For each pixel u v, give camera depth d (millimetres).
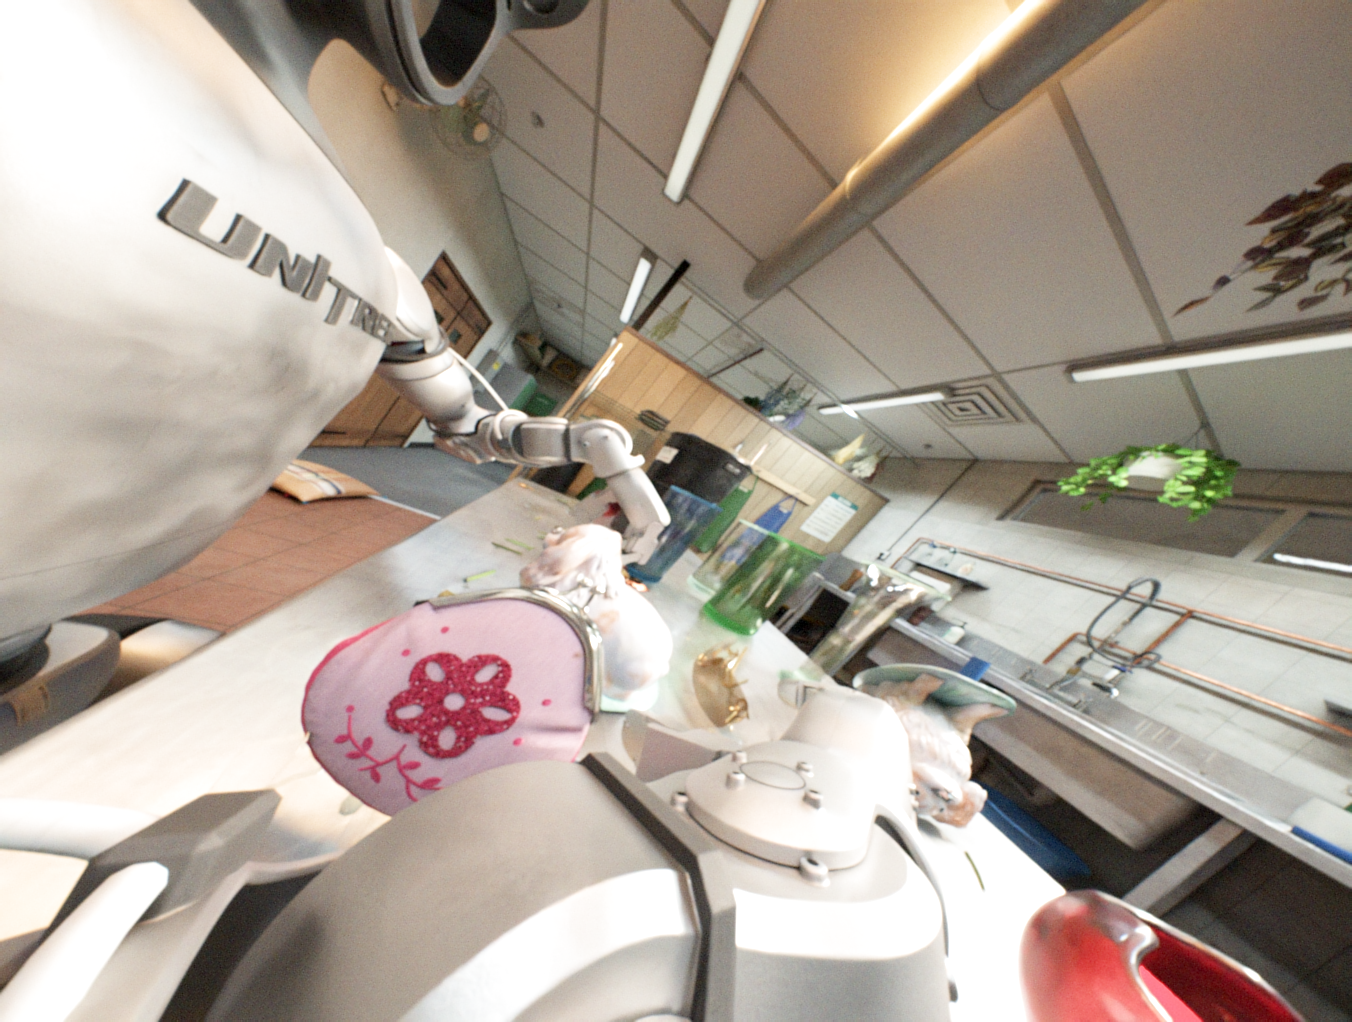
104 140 76
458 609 125
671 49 1177
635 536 354
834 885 53
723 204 1670
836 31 966
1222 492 1461
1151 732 1497
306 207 120
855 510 3305
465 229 2325
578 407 2277
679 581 665
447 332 3041
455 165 1912
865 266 1641
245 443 155
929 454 3265
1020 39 732
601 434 319
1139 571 1820
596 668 122
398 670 114
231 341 115
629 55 1250
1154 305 1251
